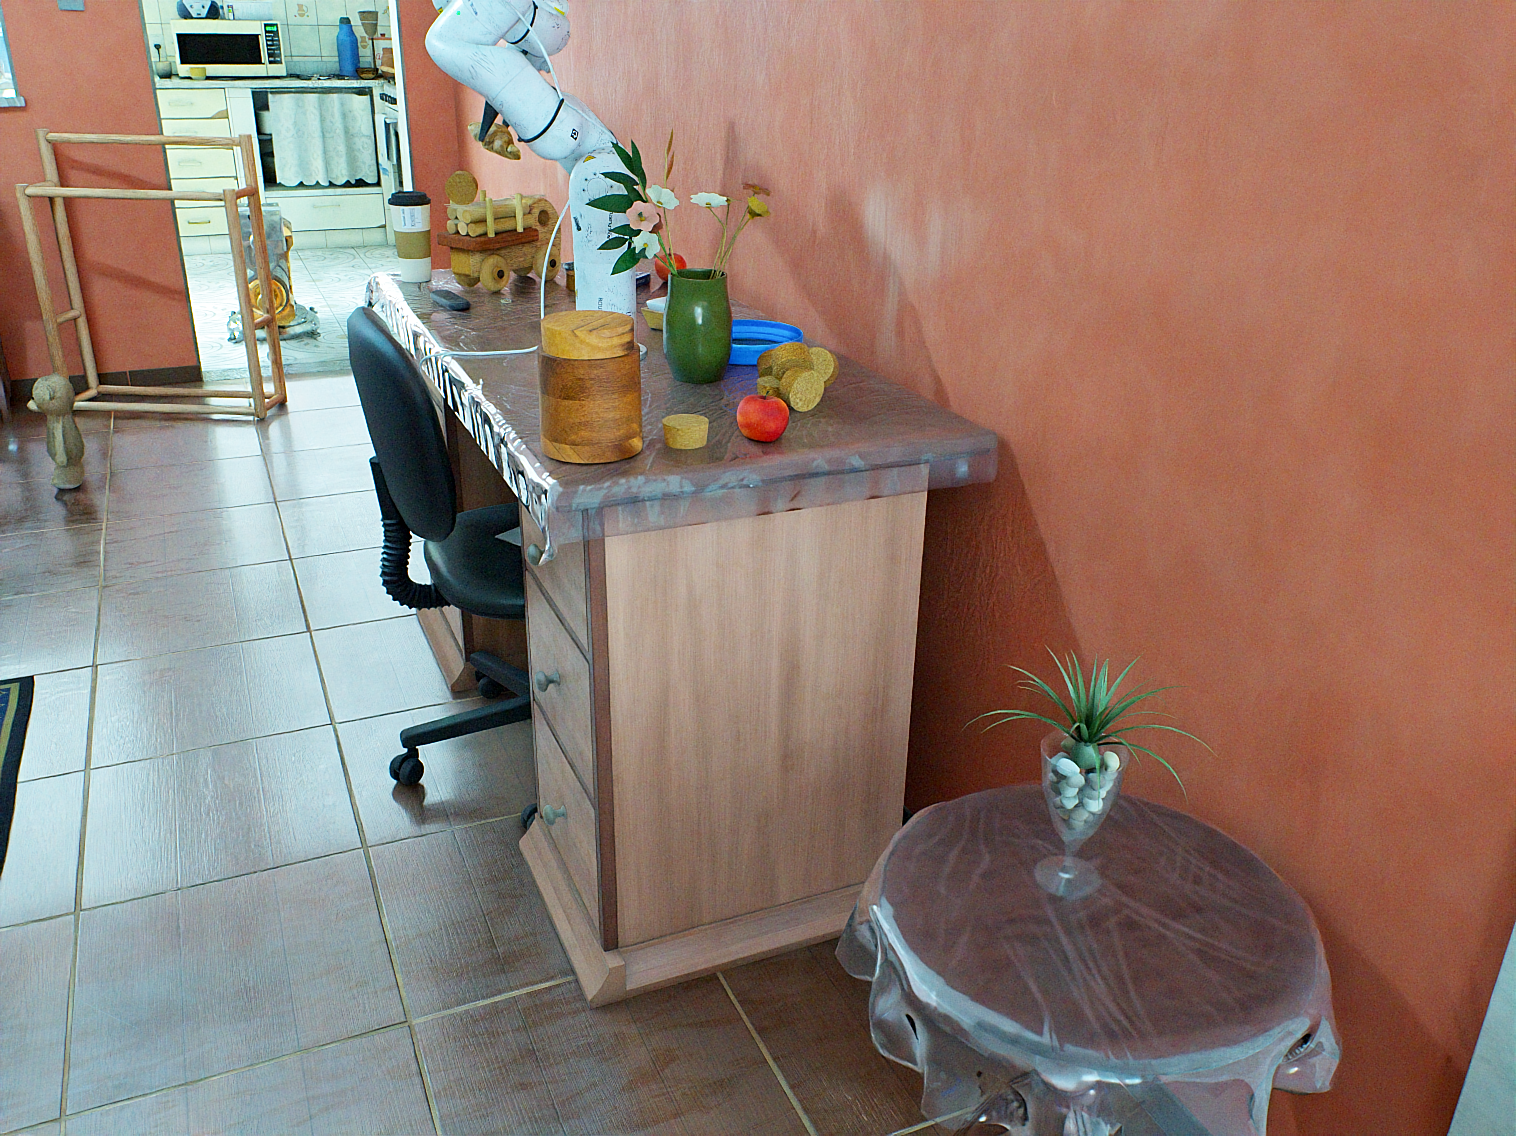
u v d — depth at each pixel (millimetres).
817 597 1735
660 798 1756
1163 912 1247
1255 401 1306
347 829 2182
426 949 1912
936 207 1801
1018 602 1759
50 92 4145
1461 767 1145
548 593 1816
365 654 2761
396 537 2126
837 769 1867
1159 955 1190
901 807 1949
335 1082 1675
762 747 1795
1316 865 1324
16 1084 1662
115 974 1851
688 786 1768
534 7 2112
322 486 3695
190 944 1912
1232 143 1283
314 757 2385
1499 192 1032
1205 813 1470
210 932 1937
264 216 4802
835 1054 1735
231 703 2561
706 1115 1636
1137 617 1530
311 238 7086
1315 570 1266
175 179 6692
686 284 1853
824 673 1790
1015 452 1712
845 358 2069
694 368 1898
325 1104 1641
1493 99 1025
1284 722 1335
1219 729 1427
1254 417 1311
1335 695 1267
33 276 4322
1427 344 1113
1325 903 1320
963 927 1221
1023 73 1576
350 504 3569
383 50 6883
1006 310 1683
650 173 2858
